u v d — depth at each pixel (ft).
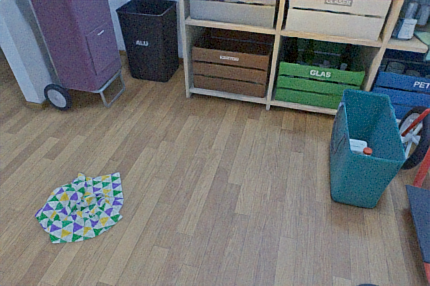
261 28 4.880
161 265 3.525
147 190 4.349
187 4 5.085
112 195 4.253
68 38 4.768
